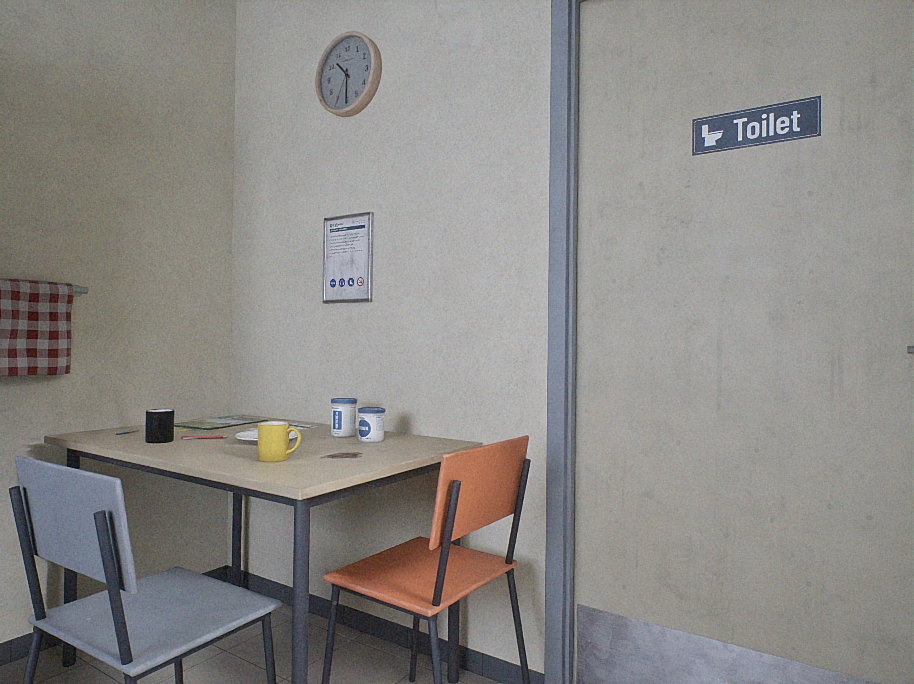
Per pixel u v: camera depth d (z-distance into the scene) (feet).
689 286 5.329
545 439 5.857
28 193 6.481
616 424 5.670
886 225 4.548
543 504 5.856
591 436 5.804
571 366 5.808
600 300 5.779
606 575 5.698
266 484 4.350
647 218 5.544
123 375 7.331
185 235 8.007
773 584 4.924
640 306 5.565
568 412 5.817
